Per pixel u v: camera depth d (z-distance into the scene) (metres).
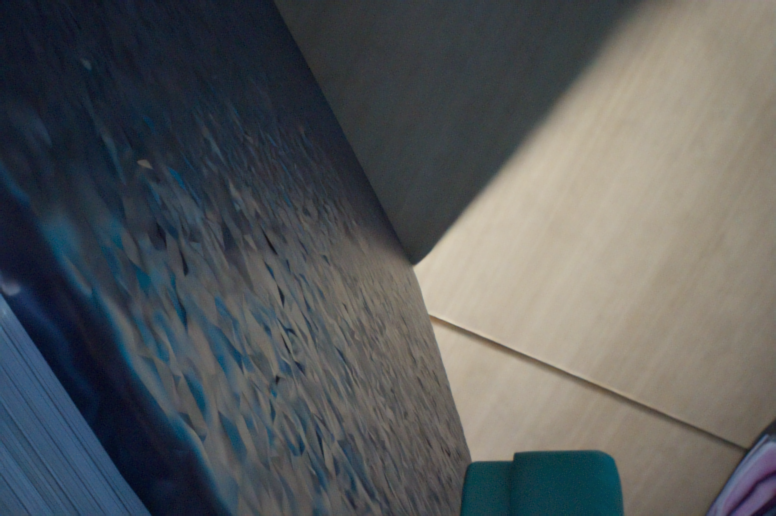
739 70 0.271
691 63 0.270
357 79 0.274
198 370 0.074
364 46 0.270
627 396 0.309
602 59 0.271
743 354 0.303
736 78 0.272
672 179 0.283
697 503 0.323
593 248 0.291
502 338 0.302
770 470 0.310
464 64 0.272
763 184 0.283
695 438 0.314
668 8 0.265
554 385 0.307
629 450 0.316
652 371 0.305
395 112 0.277
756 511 0.315
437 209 0.287
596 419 0.312
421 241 0.291
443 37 0.269
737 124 0.277
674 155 0.280
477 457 0.317
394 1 0.266
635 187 0.284
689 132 0.278
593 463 0.081
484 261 0.293
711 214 0.287
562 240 0.290
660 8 0.265
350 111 0.277
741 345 0.302
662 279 0.294
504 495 0.080
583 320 0.299
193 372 0.073
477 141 0.280
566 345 0.302
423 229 0.289
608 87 0.273
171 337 0.073
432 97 0.275
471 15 0.267
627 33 0.268
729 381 0.307
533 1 0.265
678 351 0.303
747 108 0.275
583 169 0.282
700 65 0.271
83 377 0.062
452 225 0.289
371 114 0.277
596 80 0.273
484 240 0.290
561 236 0.290
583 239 0.290
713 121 0.276
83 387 0.062
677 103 0.275
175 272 0.080
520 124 0.278
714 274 0.294
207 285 0.087
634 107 0.275
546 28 0.268
